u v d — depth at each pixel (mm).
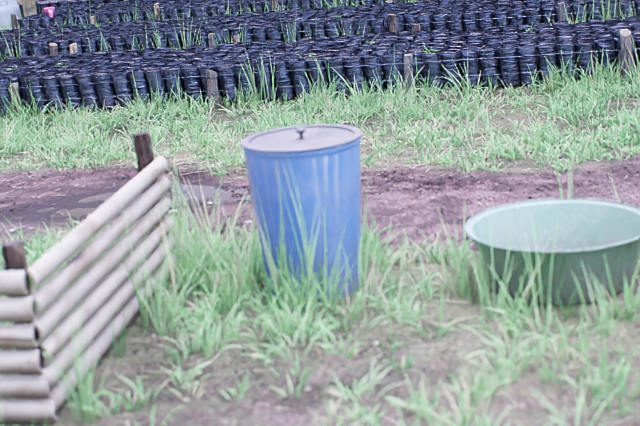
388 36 6640
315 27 7411
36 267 2504
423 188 4143
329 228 3069
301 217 3048
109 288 2905
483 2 7874
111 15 9175
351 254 3134
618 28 6194
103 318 2859
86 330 2761
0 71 6572
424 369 2644
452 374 2611
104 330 2898
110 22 9223
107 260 2911
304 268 3092
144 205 3192
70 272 2670
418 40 6426
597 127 4826
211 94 5976
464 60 5821
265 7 8987
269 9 8980
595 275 2907
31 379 2513
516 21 7226
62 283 2616
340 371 2674
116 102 6161
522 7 7358
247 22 7821
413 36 6490
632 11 7122
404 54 5968
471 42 6143
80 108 6185
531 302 2974
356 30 7409
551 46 5748
